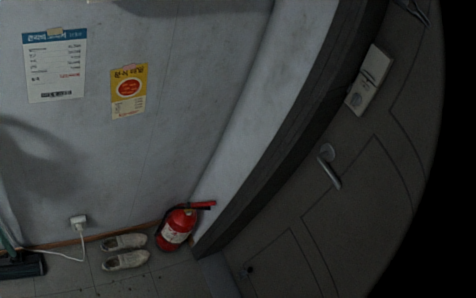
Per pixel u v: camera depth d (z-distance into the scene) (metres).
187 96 0.875
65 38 0.665
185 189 1.295
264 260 0.961
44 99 0.764
